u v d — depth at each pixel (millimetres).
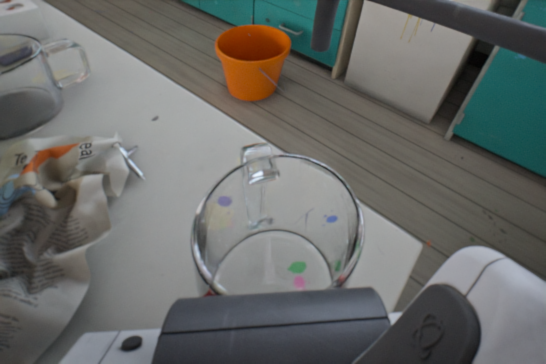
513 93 998
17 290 212
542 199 1064
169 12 1880
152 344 114
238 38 1371
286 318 102
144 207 288
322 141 1184
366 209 302
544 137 1004
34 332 202
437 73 1172
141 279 245
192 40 1659
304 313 104
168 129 360
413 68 1220
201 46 1621
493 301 60
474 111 1098
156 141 346
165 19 1812
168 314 103
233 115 1256
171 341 95
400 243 279
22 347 204
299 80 1459
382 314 104
